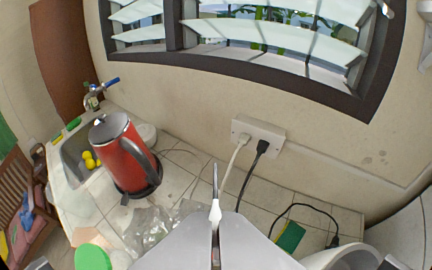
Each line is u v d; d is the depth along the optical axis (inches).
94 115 26.40
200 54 11.46
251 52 12.82
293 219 12.34
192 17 12.49
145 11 14.54
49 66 14.94
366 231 9.15
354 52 6.14
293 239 9.94
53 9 8.56
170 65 13.89
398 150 5.56
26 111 18.91
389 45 3.41
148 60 15.14
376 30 4.14
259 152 10.66
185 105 16.37
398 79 3.92
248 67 10.10
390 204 7.34
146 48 17.04
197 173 17.17
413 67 2.55
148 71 16.33
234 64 10.51
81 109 27.40
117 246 8.97
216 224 2.83
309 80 8.24
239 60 10.12
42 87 24.14
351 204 11.27
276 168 14.68
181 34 12.96
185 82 14.25
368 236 8.17
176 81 14.83
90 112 27.44
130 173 11.96
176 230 2.44
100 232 9.53
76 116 26.41
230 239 2.23
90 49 23.68
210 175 17.02
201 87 13.58
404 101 4.08
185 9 11.16
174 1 10.01
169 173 16.94
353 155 8.81
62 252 16.07
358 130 7.67
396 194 6.49
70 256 17.03
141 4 12.33
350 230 9.51
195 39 14.51
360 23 5.55
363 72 6.67
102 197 12.95
